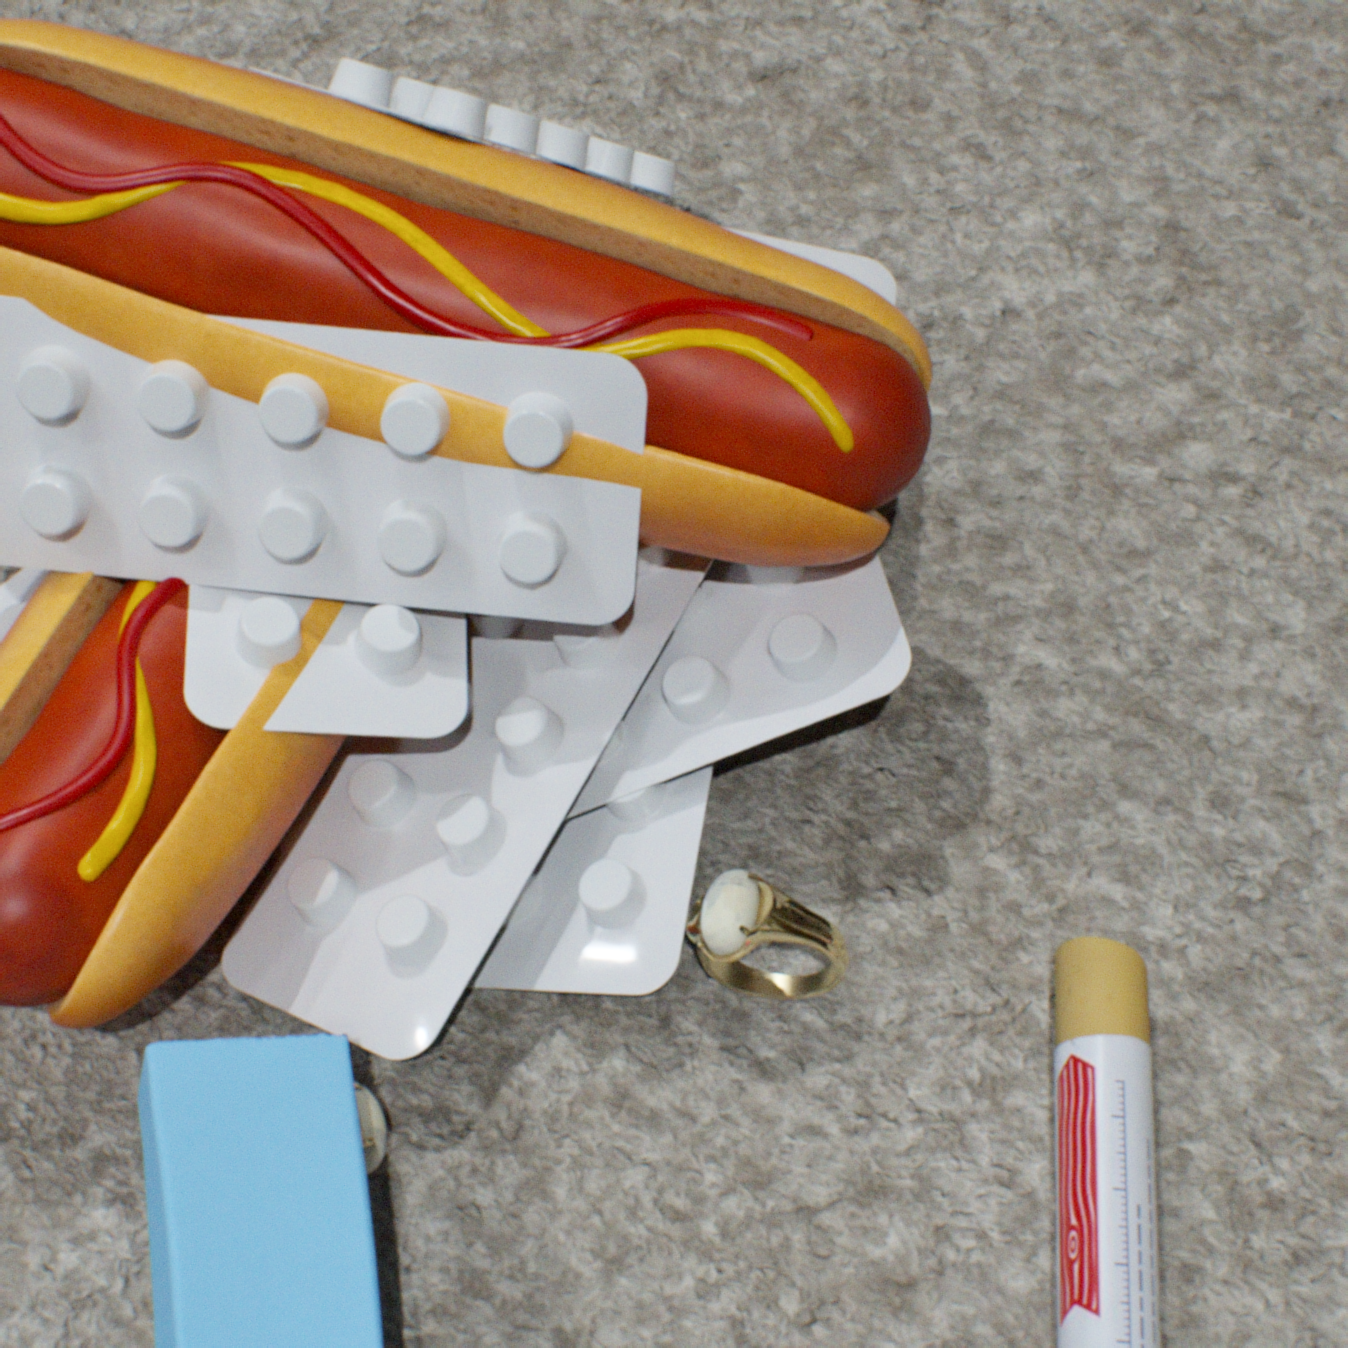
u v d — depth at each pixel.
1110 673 0.403
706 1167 0.361
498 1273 0.352
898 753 0.395
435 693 0.359
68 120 0.352
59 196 0.350
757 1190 0.359
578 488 0.351
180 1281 0.311
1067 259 0.445
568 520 0.352
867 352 0.355
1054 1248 0.355
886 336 0.359
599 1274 0.353
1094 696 0.400
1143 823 0.389
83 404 0.353
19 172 0.350
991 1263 0.354
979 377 0.432
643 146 0.457
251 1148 0.322
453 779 0.372
